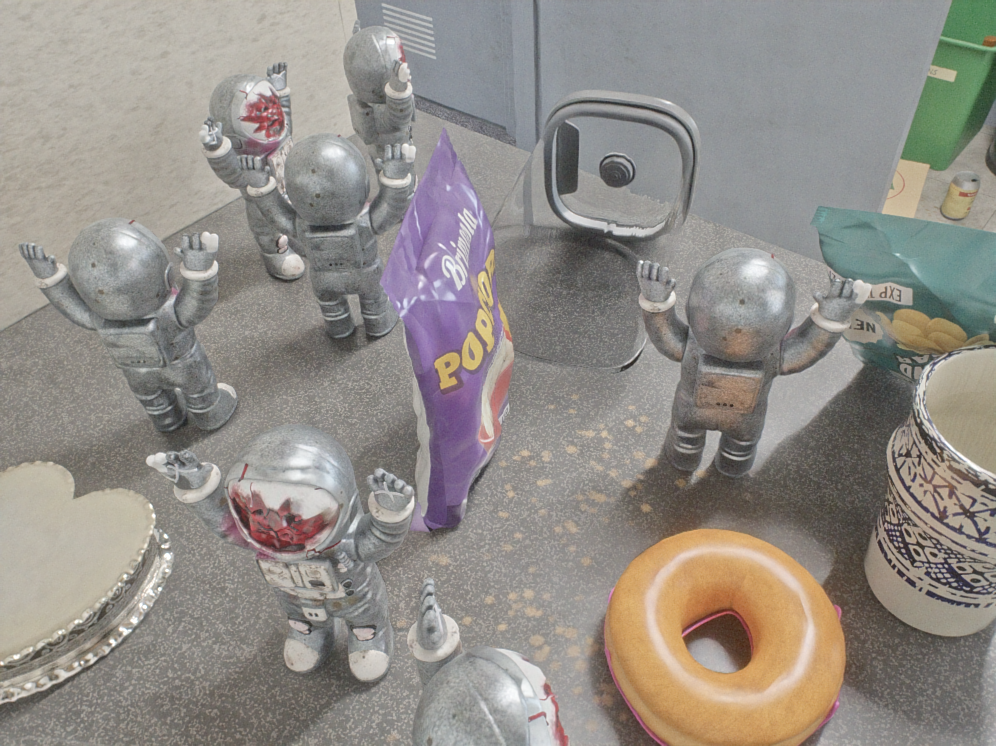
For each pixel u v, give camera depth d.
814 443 0.461
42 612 0.370
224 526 0.319
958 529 0.319
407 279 0.339
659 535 0.423
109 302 0.400
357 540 0.317
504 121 2.553
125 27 0.543
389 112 0.557
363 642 0.368
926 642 0.376
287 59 0.652
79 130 0.549
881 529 0.374
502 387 0.462
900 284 0.349
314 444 0.296
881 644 0.376
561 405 0.491
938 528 0.324
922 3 1.360
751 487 0.442
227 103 0.506
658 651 0.337
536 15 1.956
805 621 0.343
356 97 0.578
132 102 0.569
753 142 1.712
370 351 0.533
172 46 0.574
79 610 0.370
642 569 0.364
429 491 0.419
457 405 0.380
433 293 0.347
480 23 2.388
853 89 1.514
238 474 0.290
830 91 1.545
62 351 0.548
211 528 0.320
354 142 0.729
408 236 0.347
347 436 0.482
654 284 0.375
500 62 2.424
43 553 0.393
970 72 2.081
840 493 0.436
